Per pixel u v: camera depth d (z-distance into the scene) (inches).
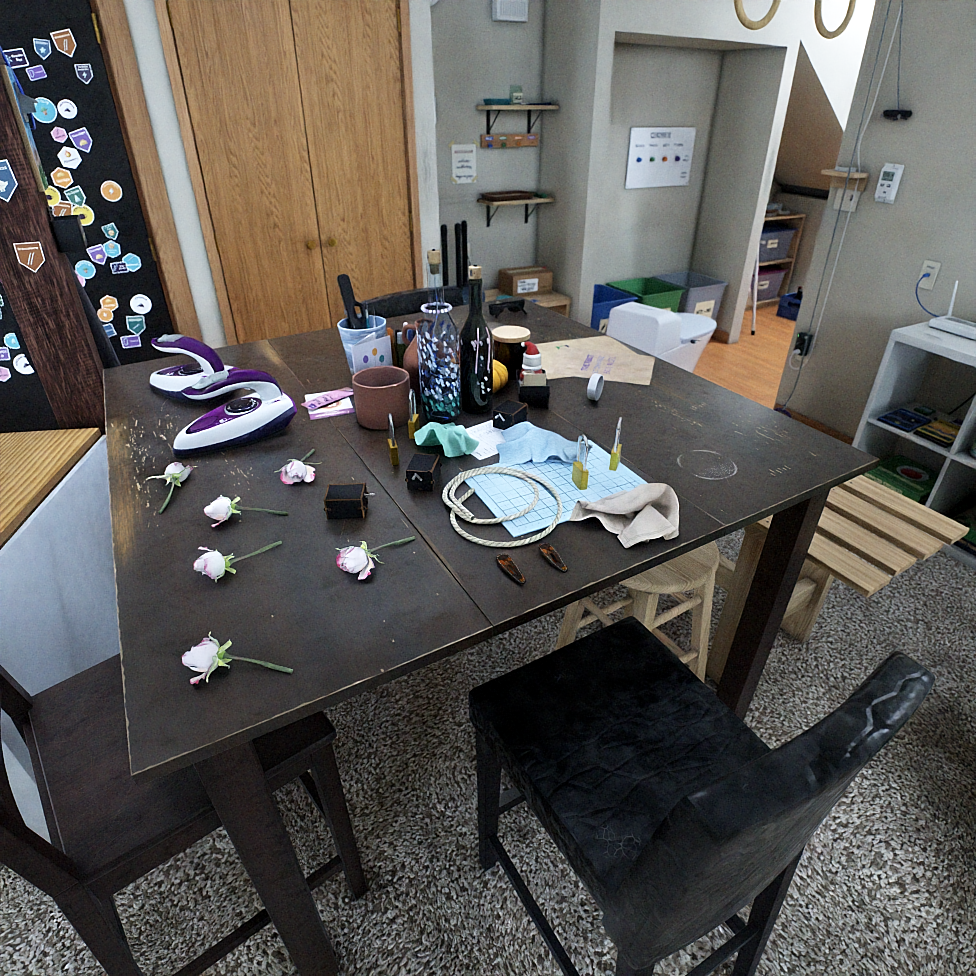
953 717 67.58
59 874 30.45
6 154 50.50
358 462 47.01
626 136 147.71
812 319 113.09
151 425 52.75
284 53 91.44
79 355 60.90
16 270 54.90
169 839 35.11
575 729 39.42
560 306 146.94
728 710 40.52
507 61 125.93
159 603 33.84
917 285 97.22
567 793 35.67
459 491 43.45
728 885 26.88
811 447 48.67
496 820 50.34
